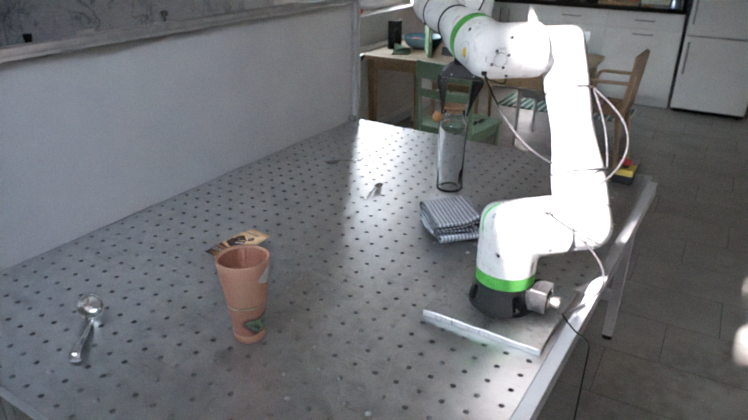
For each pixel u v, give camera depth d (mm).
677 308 2692
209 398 1154
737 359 2373
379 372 1225
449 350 1289
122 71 1733
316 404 1141
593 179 1338
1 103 1470
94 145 1714
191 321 1378
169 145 1943
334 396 1161
